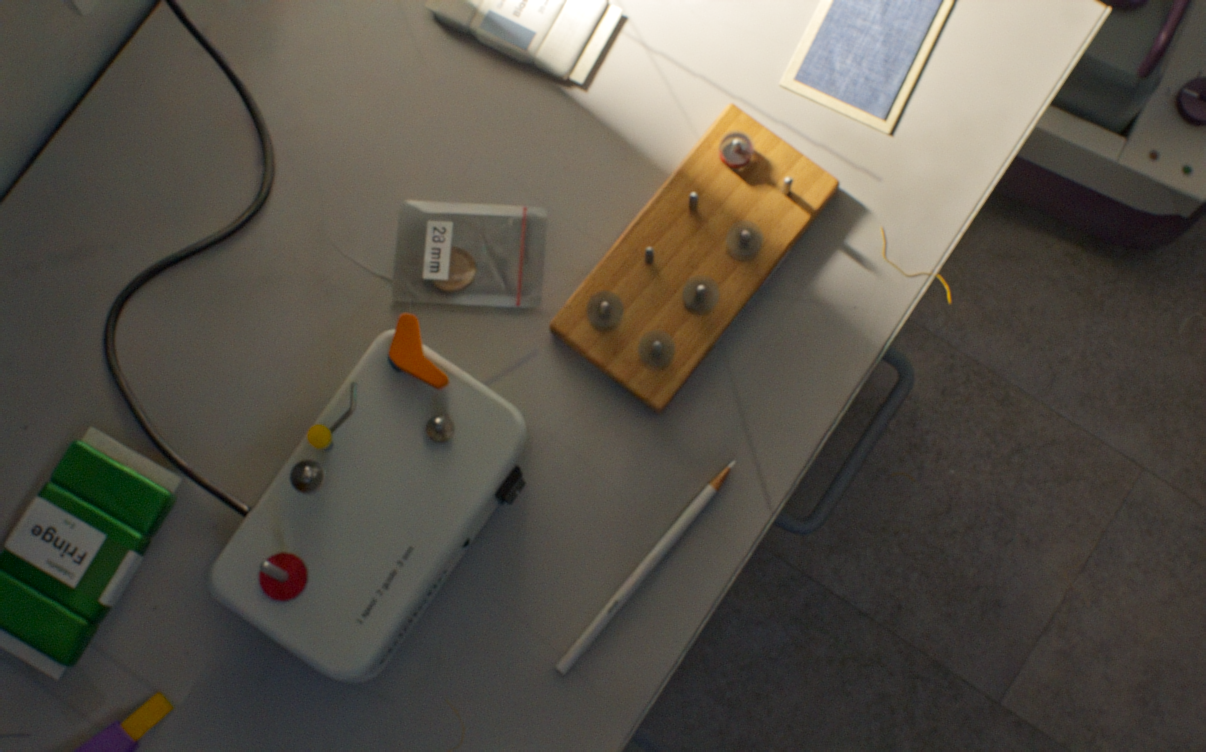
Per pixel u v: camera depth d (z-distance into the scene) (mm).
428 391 888
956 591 1815
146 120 985
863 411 1860
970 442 1851
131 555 910
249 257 966
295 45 995
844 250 964
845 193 972
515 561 926
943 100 984
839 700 1791
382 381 890
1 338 957
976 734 1782
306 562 869
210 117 985
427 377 877
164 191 975
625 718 907
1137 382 1865
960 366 1870
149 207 973
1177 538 1826
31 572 909
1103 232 1820
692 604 920
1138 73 1614
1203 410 1857
